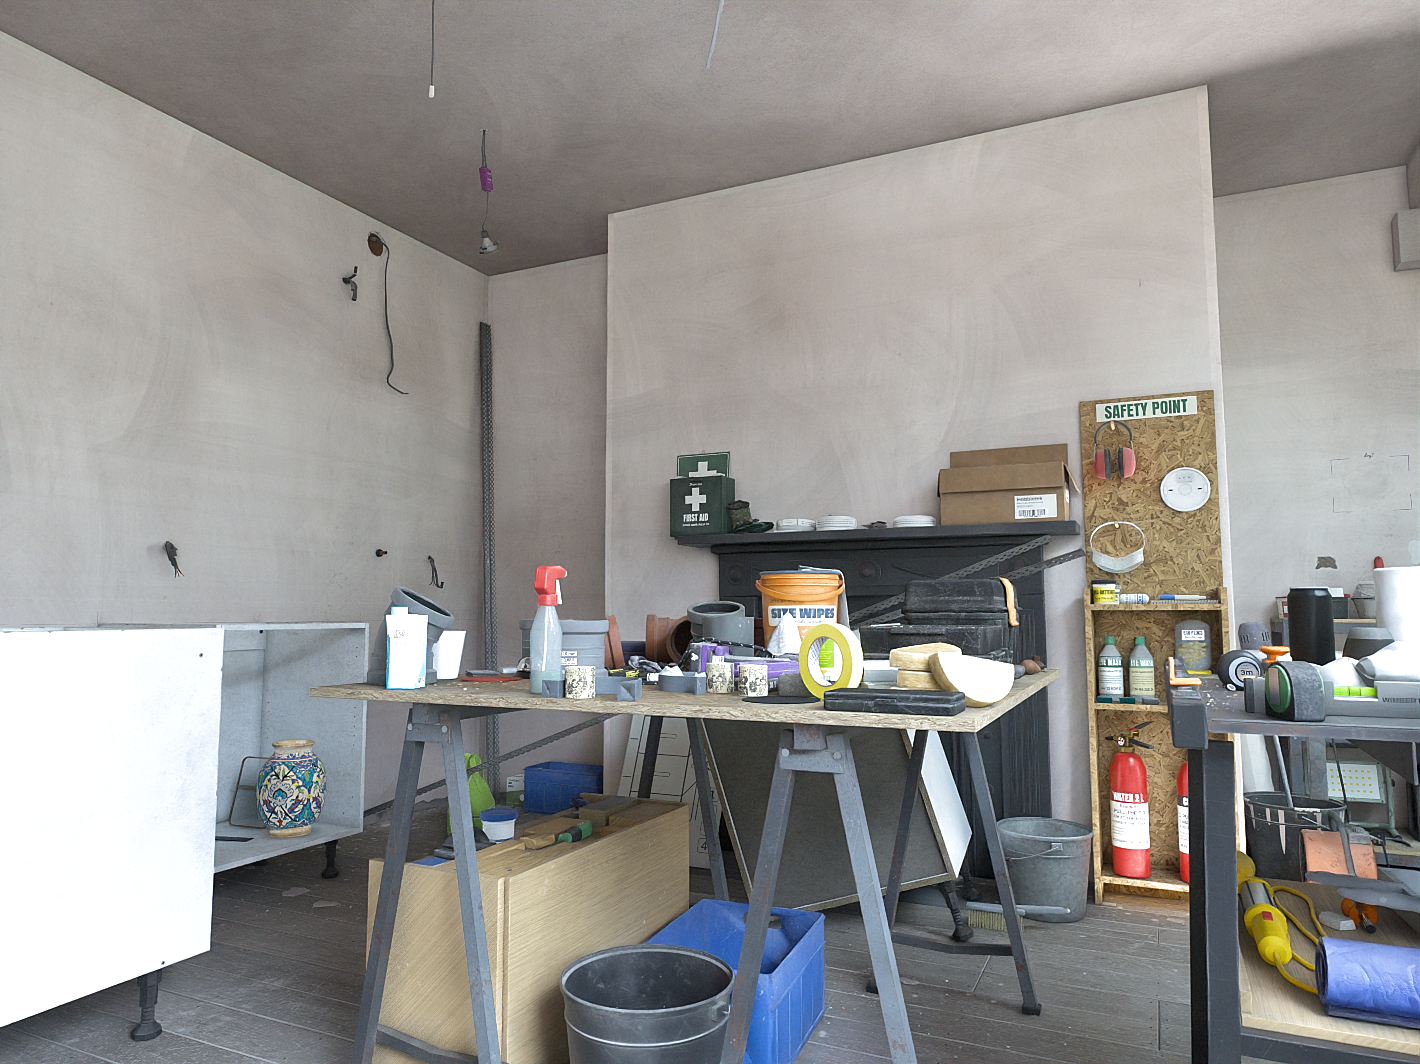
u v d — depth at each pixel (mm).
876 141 3477
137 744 1965
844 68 3011
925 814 2593
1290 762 3329
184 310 3318
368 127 3375
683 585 3807
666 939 2039
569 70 3021
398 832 1711
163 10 2719
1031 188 3326
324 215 3906
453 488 4562
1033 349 3280
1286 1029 1068
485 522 4753
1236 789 2760
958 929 2580
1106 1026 2052
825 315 3630
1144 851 2876
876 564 3390
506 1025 1658
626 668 2061
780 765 1394
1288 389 3778
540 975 1749
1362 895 1325
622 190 3880
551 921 1786
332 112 3274
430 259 4478
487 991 1600
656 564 3869
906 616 2093
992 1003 2173
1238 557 3808
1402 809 3509
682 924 2122
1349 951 1082
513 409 4732
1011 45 2889
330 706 3321
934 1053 1926
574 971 1692
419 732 1699
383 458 4153
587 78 3066
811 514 3591
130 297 3143
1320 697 1059
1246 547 3799
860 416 3536
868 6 2703
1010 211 3352
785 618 2109
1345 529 3657
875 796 2643
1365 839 2797
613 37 2848
